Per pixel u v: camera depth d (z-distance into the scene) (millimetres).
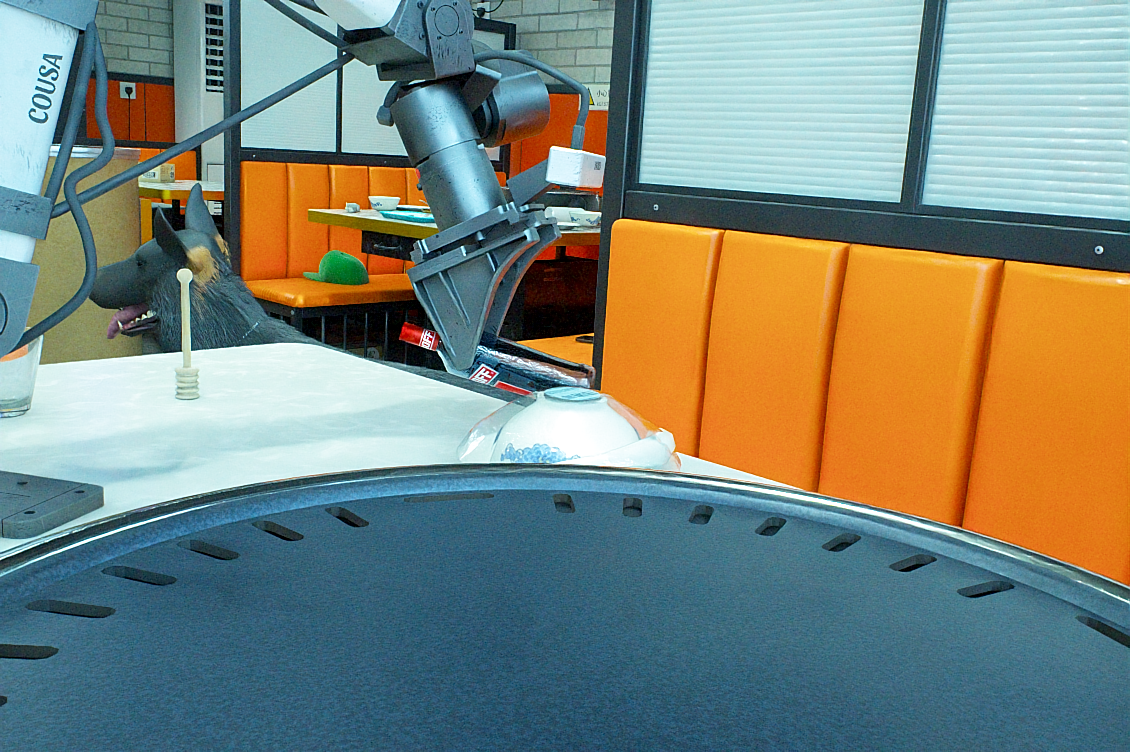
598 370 1571
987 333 1142
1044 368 1078
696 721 215
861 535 343
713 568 300
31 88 599
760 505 363
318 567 286
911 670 244
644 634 253
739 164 1386
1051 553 1090
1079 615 289
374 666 230
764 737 210
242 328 1904
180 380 892
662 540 322
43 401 861
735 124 1382
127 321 1969
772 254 1303
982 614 282
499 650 240
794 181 1329
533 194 786
